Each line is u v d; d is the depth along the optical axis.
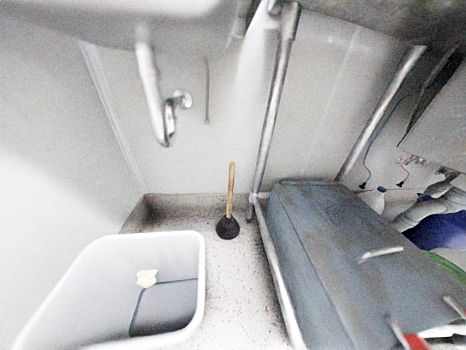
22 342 0.157
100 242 0.289
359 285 0.241
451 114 0.314
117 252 0.325
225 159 0.615
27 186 0.229
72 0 0.106
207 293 0.471
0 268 0.193
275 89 0.379
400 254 0.300
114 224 0.459
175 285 0.477
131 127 0.477
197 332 0.382
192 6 0.121
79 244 0.329
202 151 0.577
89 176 0.363
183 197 0.713
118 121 0.456
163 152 0.555
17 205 0.215
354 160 0.580
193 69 0.401
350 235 0.340
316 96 0.494
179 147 0.552
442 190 0.780
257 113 0.511
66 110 0.294
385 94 0.435
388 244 0.323
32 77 0.229
